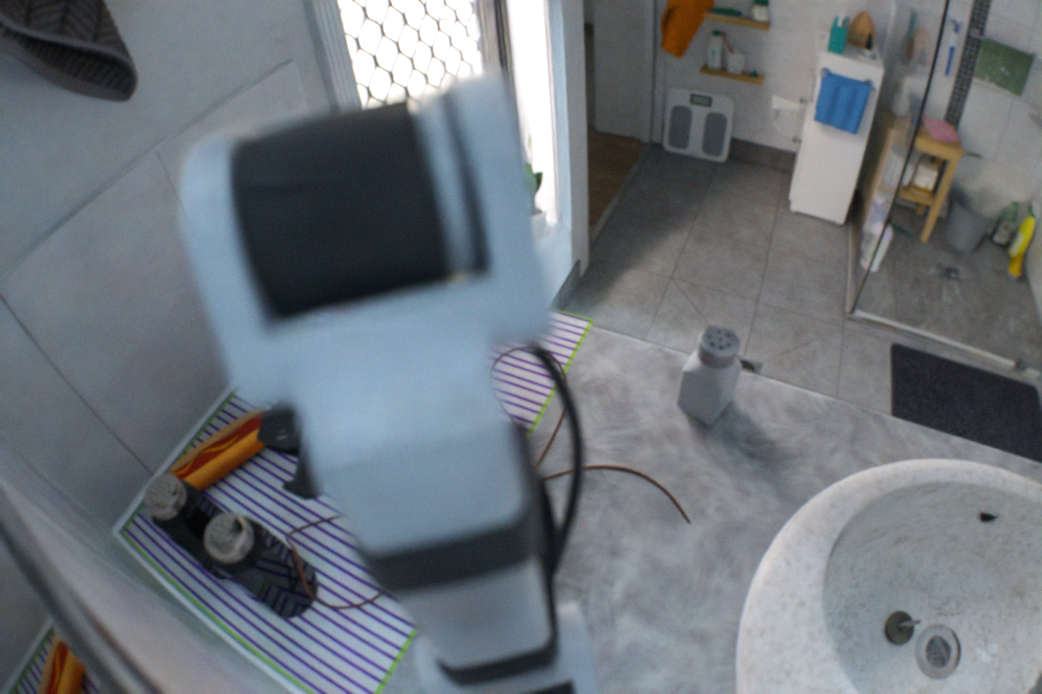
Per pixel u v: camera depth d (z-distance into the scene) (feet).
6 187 1.097
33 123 1.116
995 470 1.470
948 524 1.598
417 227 0.463
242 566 1.222
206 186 0.423
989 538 1.532
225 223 0.423
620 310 5.777
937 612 1.549
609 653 1.352
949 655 1.436
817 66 6.092
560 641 0.864
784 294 5.740
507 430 0.466
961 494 1.511
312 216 0.441
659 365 2.020
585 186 5.493
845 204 6.268
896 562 1.673
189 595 1.505
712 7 6.268
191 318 1.852
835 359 5.068
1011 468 1.507
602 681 1.300
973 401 4.476
